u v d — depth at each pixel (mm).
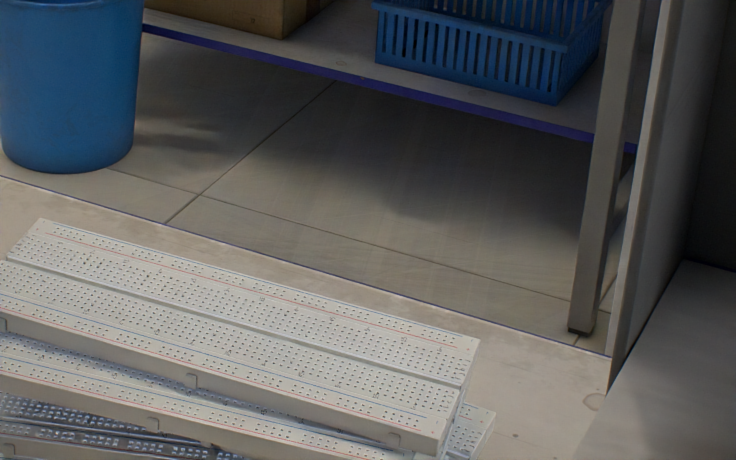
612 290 2114
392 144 2458
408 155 2428
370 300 660
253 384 499
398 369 514
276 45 2374
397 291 2085
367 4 2535
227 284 542
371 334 526
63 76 2227
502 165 2414
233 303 533
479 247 2195
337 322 530
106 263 546
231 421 496
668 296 241
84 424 533
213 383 504
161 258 551
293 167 2375
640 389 219
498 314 2049
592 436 209
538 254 2186
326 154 2417
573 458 205
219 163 2374
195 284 540
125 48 2263
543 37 2196
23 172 2321
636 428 211
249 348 514
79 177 2315
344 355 518
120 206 2246
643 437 210
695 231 251
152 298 533
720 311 238
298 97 2589
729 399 218
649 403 216
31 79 2234
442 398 502
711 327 234
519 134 2510
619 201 2029
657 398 218
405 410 495
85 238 557
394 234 2215
